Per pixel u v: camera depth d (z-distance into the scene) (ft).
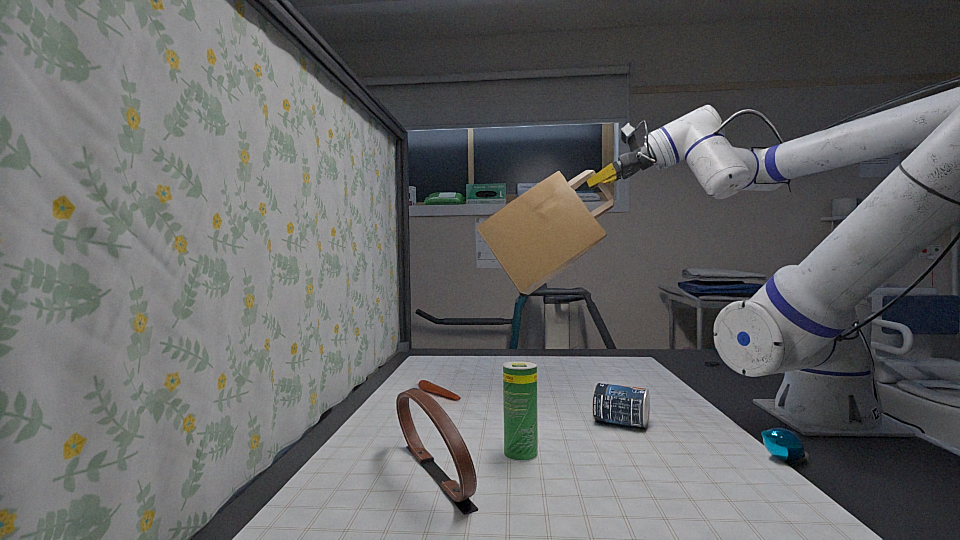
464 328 9.943
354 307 4.737
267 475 2.880
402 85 9.794
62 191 1.682
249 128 2.861
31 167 1.551
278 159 3.231
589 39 9.463
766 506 2.461
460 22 9.104
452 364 5.576
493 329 9.885
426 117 9.757
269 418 3.017
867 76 8.971
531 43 9.574
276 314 3.203
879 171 9.048
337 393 4.214
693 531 2.254
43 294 1.596
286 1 2.987
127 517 1.921
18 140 1.502
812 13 8.930
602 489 2.656
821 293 2.938
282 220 3.268
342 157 4.380
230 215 2.662
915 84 8.930
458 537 2.231
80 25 1.748
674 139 3.914
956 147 2.334
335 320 4.196
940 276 9.024
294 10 3.096
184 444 2.239
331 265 4.145
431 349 6.440
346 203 4.489
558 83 9.489
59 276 1.668
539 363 5.569
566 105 9.479
